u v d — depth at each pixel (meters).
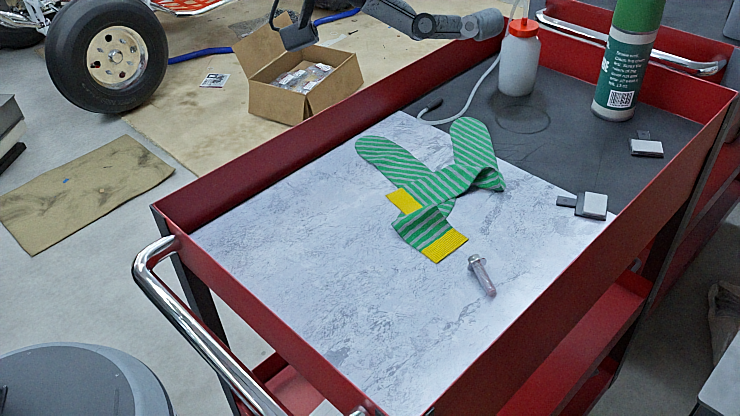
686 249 1.636
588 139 0.881
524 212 0.764
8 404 1.226
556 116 0.932
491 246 0.720
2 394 1.236
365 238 0.740
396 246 0.727
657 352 1.552
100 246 1.955
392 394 0.573
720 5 1.224
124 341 1.656
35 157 2.367
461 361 0.598
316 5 3.285
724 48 0.960
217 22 3.280
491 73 1.046
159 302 0.617
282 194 0.813
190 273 0.809
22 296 1.801
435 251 0.714
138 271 0.648
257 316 0.617
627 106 0.896
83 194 2.161
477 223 0.752
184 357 1.607
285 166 0.845
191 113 2.557
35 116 2.611
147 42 2.470
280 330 0.582
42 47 3.146
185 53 3.004
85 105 2.396
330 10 3.335
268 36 2.545
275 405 0.517
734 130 1.509
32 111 2.645
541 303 0.590
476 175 0.788
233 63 2.896
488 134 0.899
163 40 2.515
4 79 2.894
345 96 2.559
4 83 2.862
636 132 0.887
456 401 0.535
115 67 2.441
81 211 2.085
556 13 1.151
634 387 1.478
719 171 1.454
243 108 2.569
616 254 0.748
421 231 0.735
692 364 1.520
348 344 0.620
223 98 2.642
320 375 0.562
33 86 2.825
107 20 2.291
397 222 0.733
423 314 0.646
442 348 0.611
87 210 2.085
